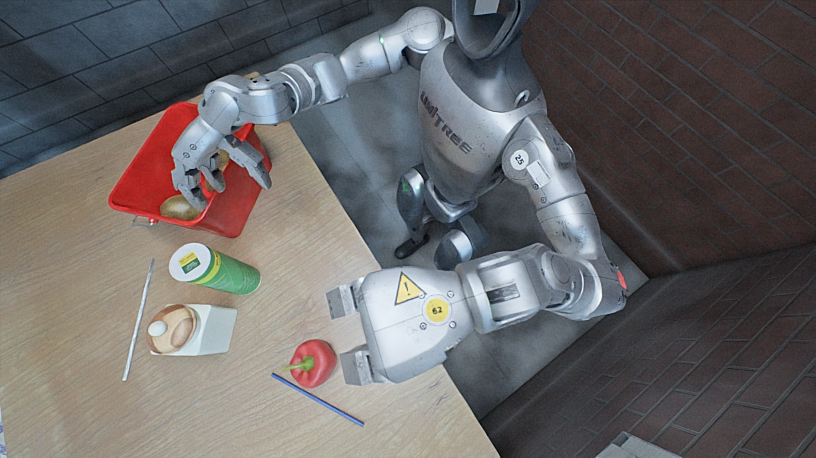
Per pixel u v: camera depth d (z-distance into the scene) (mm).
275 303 625
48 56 1388
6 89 1396
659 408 659
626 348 986
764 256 953
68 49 1406
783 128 788
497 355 1309
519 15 277
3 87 1385
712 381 633
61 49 1393
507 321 222
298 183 732
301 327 608
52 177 731
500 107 387
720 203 1008
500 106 387
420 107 499
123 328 604
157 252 664
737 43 778
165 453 528
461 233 767
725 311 824
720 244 1078
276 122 384
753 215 946
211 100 365
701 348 749
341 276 648
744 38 763
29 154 1649
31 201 707
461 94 408
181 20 1558
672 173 1090
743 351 653
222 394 563
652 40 930
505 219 1551
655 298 1195
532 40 1297
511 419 1051
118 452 528
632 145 1163
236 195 624
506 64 370
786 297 719
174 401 558
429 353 211
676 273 1290
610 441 664
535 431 888
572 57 1182
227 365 581
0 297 624
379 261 1461
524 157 378
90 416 548
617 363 938
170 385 567
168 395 561
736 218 991
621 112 1131
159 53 1617
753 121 831
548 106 1411
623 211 1362
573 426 795
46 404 554
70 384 566
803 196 824
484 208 1573
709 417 560
